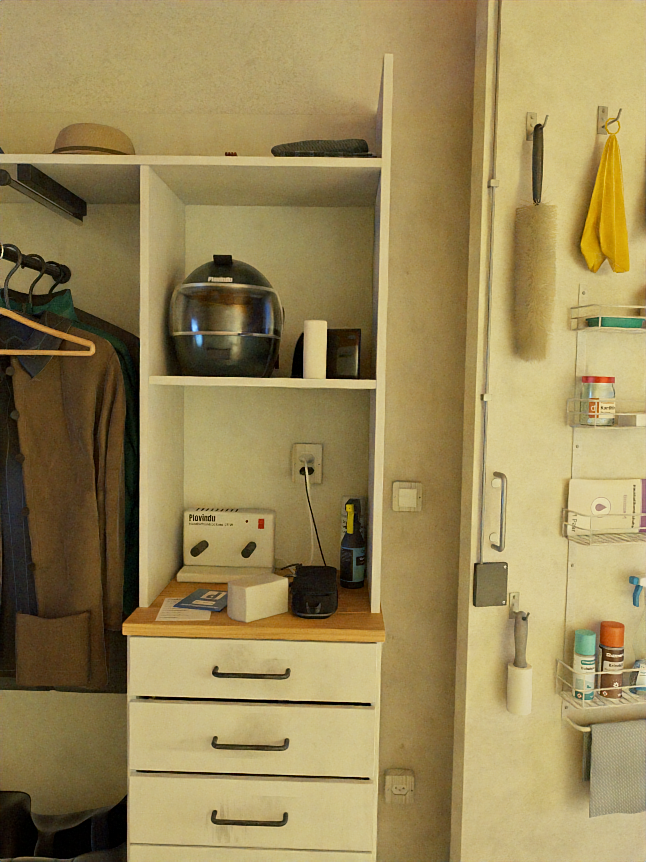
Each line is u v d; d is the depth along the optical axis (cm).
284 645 143.2
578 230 162.2
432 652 189.1
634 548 171.2
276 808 145.4
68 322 154.8
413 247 182.5
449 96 179.9
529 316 155.3
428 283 183.0
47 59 181.9
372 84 180.2
